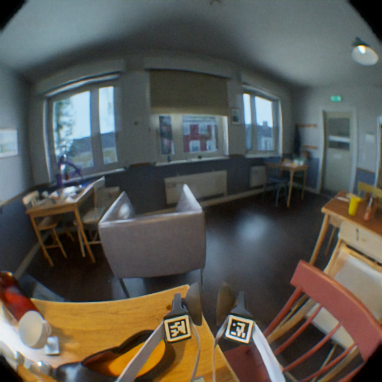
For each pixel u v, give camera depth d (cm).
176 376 14.2
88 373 6.9
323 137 236.4
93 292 99.5
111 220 85.8
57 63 106.3
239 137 267.8
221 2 72.1
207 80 213.2
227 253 151.1
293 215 206.3
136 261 85.2
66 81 128.2
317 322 25.1
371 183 122.6
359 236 34.2
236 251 152.2
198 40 152.5
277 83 266.5
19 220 104.4
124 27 101.2
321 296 18.5
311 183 297.5
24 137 117.3
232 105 245.3
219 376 13.6
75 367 7.5
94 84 167.7
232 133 260.1
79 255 145.5
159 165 225.8
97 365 11.4
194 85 208.8
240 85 239.7
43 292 52.7
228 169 276.5
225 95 231.3
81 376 6.1
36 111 124.7
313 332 45.2
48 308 20.8
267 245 152.3
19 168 111.1
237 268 128.3
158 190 238.5
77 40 87.0
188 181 242.9
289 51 131.9
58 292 86.0
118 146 211.9
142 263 86.3
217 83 220.3
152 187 233.7
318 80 178.9
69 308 24.3
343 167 200.9
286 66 181.3
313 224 169.5
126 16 82.9
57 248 150.1
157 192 238.8
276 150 336.4
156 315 28.4
